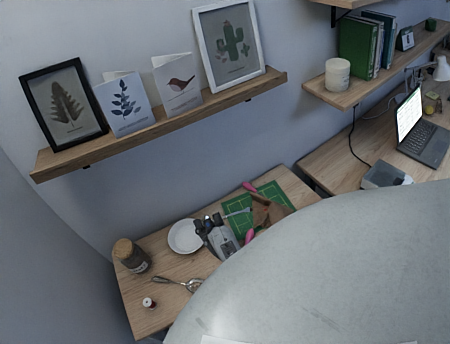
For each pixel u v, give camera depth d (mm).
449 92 1455
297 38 863
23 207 349
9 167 365
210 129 746
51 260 339
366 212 58
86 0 435
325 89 895
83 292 369
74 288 349
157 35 562
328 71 858
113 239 611
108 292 474
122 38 510
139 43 539
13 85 367
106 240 595
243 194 860
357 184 928
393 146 1101
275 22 781
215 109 604
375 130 1225
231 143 819
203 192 806
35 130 415
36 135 418
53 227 425
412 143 1078
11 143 378
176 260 604
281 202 820
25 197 375
